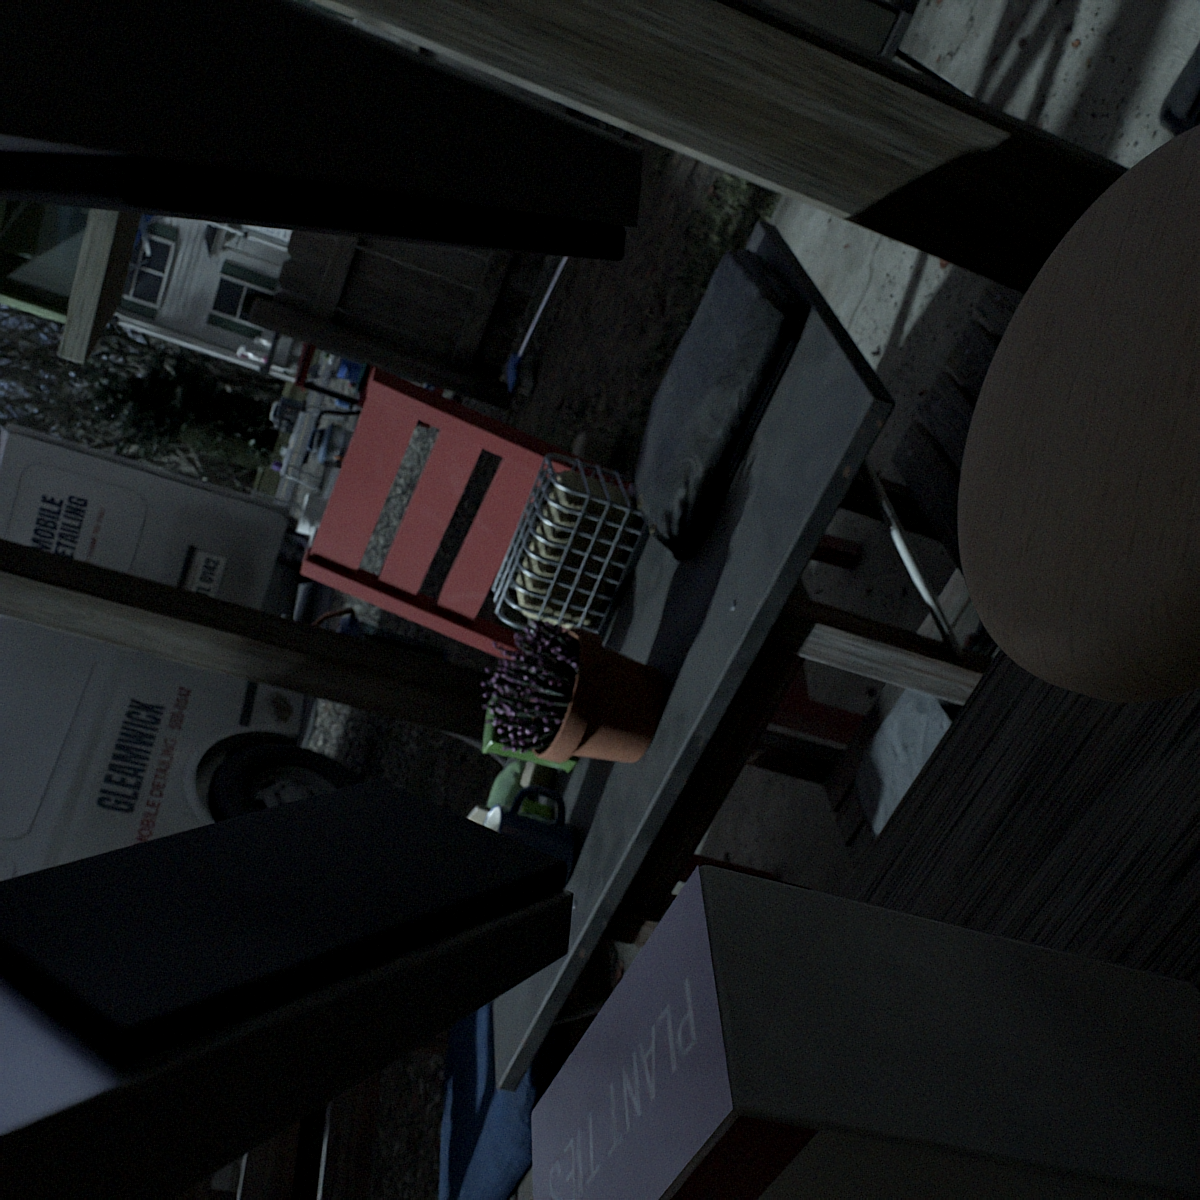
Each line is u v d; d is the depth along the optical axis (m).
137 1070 0.066
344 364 12.712
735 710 1.341
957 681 1.334
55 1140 0.063
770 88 1.260
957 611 1.694
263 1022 0.071
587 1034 0.244
